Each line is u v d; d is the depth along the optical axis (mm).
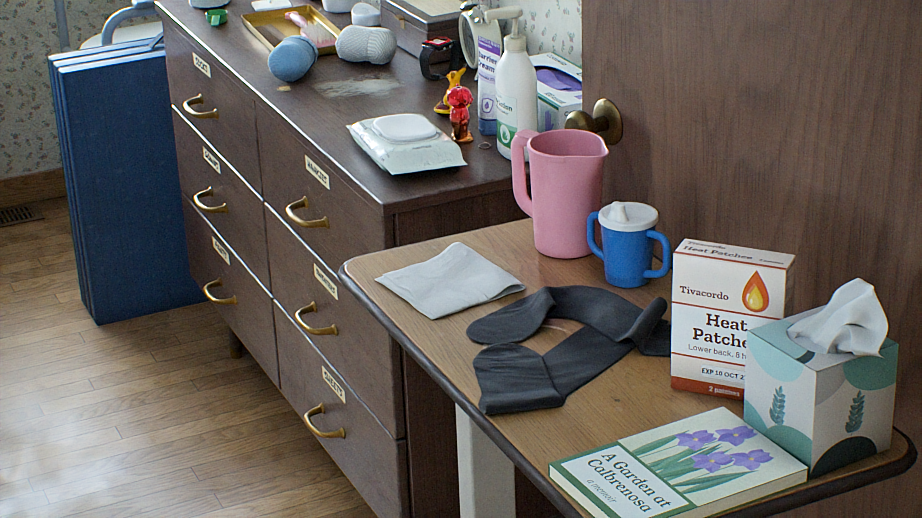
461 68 3051
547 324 2152
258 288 3259
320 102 2918
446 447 2743
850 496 2184
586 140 2335
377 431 2779
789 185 2128
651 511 1736
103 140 3804
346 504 3258
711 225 2281
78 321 3994
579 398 1982
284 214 2999
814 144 2070
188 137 3508
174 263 3988
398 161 2588
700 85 2224
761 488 1777
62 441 3505
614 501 1754
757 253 1913
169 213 3937
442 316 2179
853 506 2184
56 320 4002
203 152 3422
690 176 2292
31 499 3312
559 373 2033
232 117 3173
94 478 3373
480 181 2579
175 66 3483
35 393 3691
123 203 3880
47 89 4560
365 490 2907
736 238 2244
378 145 2624
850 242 2061
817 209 2096
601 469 1810
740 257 1905
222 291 3519
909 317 2009
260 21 3342
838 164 2043
